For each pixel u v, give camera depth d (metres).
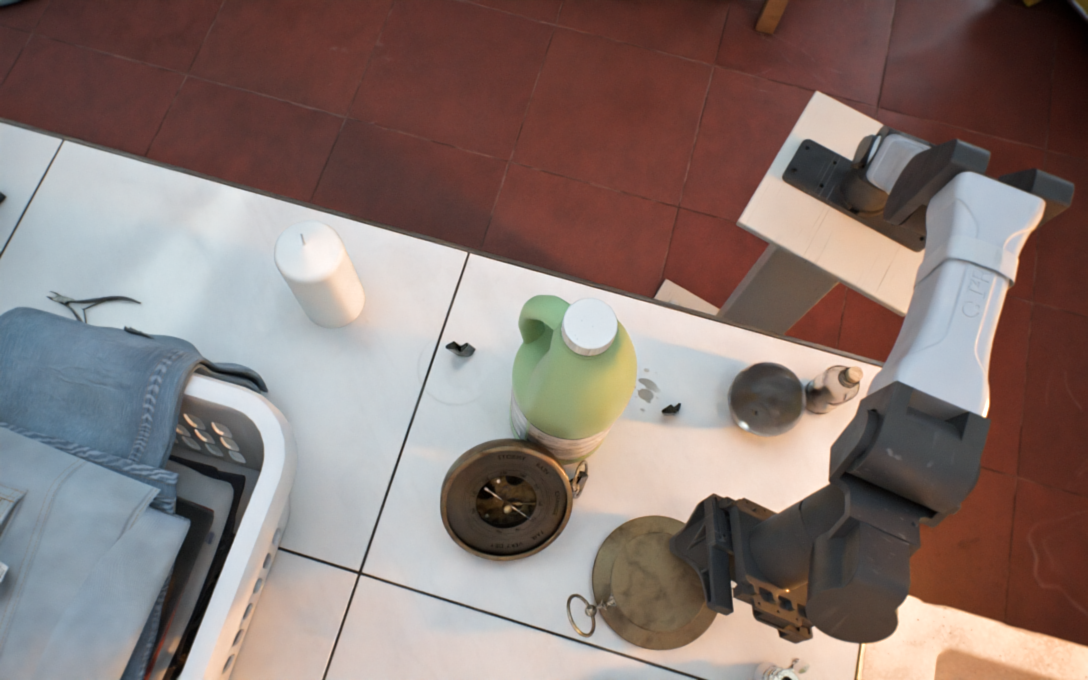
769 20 2.124
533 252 1.950
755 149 2.055
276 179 1.999
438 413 0.862
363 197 1.988
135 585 0.575
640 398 0.872
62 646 0.556
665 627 0.740
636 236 1.970
